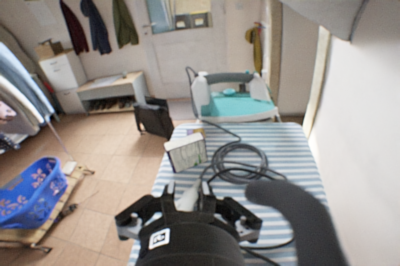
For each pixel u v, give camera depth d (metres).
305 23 1.302
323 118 0.581
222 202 0.199
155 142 1.912
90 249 1.048
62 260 0.985
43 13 1.908
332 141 0.514
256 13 1.751
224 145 0.473
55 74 2.225
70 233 1.140
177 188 0.394
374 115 0.307
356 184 0.364
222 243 0.099
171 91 2.536
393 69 0.262
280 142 0.466
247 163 0.413
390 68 0.267
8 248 1.091
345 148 0.431
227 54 2.120
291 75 1.647
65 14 1.837
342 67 0.421
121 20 1.841
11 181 1.103
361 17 0.326
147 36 2.054
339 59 0.430
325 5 0.331
